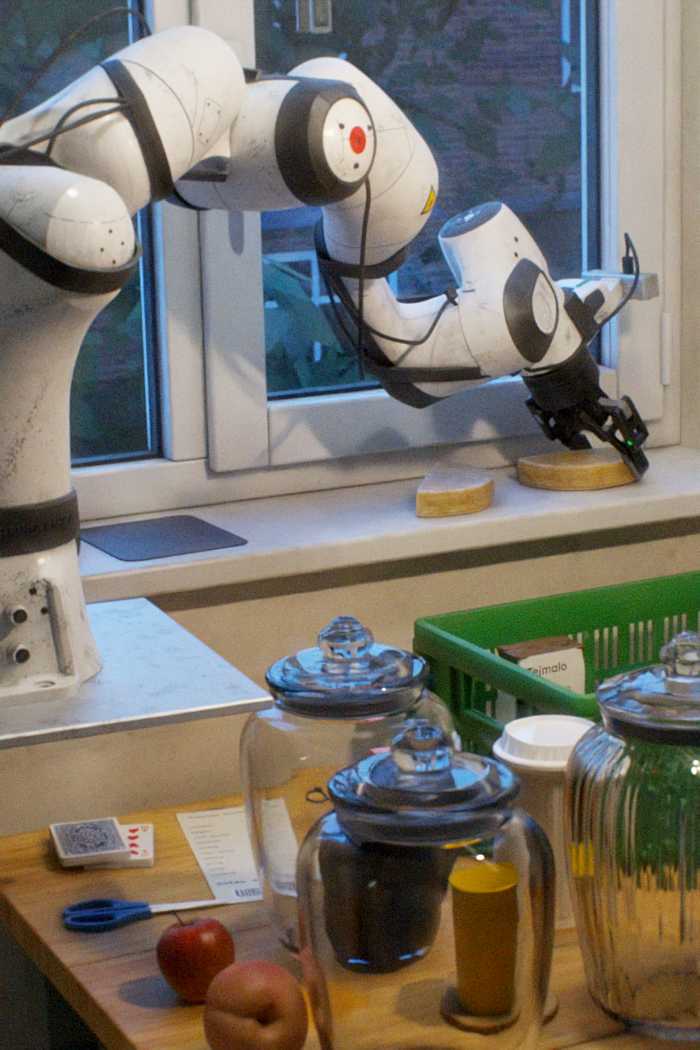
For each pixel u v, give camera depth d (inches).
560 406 91.88
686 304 100.43
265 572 85.09
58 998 81.00
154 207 90.04
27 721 64.14
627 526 91.78
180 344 90.77
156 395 91.97
